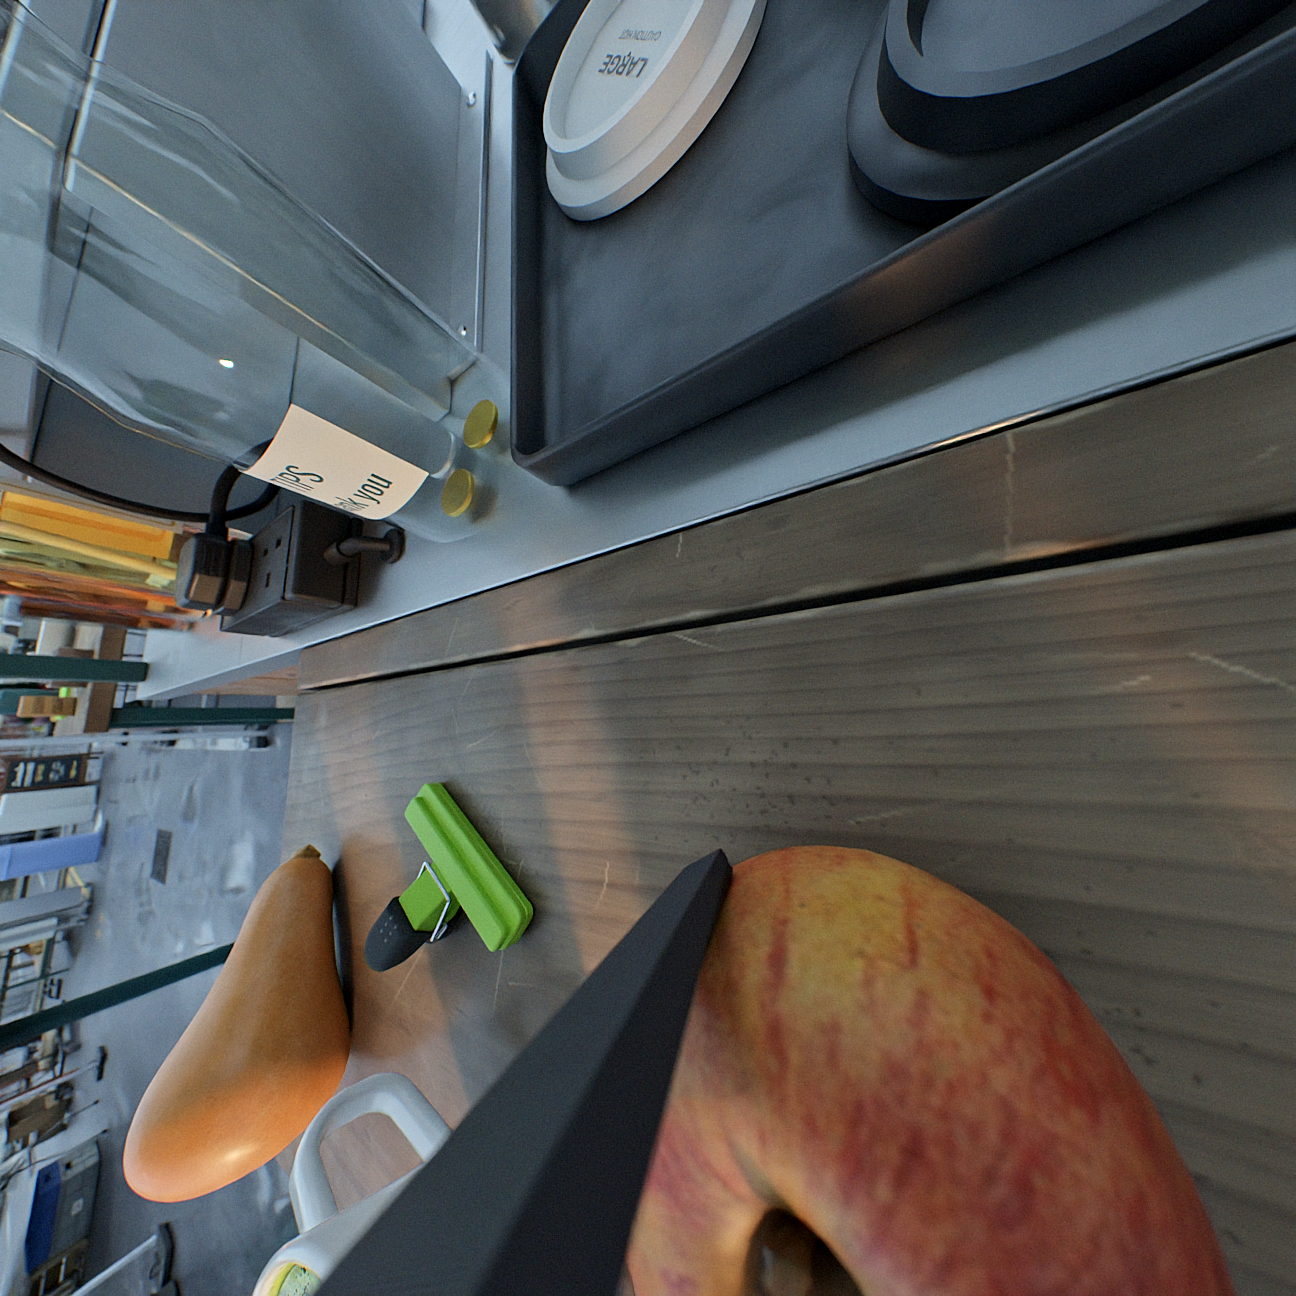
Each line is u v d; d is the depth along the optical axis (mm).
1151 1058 67
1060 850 75
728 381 108
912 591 102
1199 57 67
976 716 83
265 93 157
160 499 295
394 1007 179
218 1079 149
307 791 252
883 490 98
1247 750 65
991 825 80
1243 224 72
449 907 154
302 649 285
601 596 142
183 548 260
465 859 153
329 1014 181
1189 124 64
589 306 158
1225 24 65
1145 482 74
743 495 117
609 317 151
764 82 126
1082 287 82
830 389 107
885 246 100
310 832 244
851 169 106
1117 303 79
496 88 230
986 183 84
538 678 154
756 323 117
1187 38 66
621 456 137
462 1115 149
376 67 200
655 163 141
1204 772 67
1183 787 68
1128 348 78
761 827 104
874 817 91
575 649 147
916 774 88
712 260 129
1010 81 76
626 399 141
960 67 86
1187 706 69
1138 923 69
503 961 147
